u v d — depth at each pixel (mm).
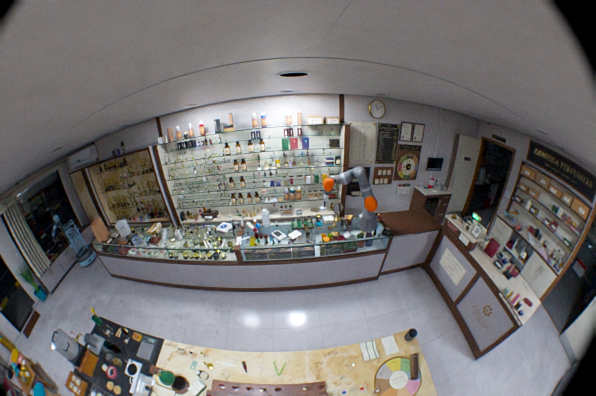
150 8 129
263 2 197
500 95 401
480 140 2606
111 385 564
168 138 2878
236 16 235
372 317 2017
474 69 298
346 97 2647
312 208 3567
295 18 266
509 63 140
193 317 2149
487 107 841
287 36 369
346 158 2878
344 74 926
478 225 1483
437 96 1201
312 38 384
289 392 785
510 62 133
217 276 2414
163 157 2889
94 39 122
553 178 814
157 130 2788
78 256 2595
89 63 180
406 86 1061
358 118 2810
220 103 2663
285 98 2667
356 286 2505
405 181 3365
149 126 2735
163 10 149
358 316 2071
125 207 3523
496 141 2199
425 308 1917
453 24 144
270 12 236
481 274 1305
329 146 2861
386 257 2350
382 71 722
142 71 386
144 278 2540
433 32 207
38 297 1340
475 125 2655
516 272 1010
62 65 118
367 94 2362
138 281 2595
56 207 6195
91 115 601
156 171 2857
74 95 271
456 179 3133
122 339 973
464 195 3295
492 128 2232
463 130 2753
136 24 152
